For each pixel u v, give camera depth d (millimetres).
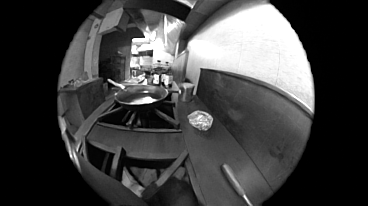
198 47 753
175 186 223
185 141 228
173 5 479
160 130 246
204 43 615
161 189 191
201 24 640
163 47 3168
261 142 139
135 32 2380
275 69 124
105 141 131
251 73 233
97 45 980
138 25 971
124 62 2889
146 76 1252
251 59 220
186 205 118
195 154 187
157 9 470
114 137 162
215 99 411
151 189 64
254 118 185
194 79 858
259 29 122
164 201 127
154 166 309
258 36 146
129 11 441
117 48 2430
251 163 135
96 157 116
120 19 681
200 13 426
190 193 189
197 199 64
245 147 193
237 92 266
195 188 91
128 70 3186
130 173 214
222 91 356
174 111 374
